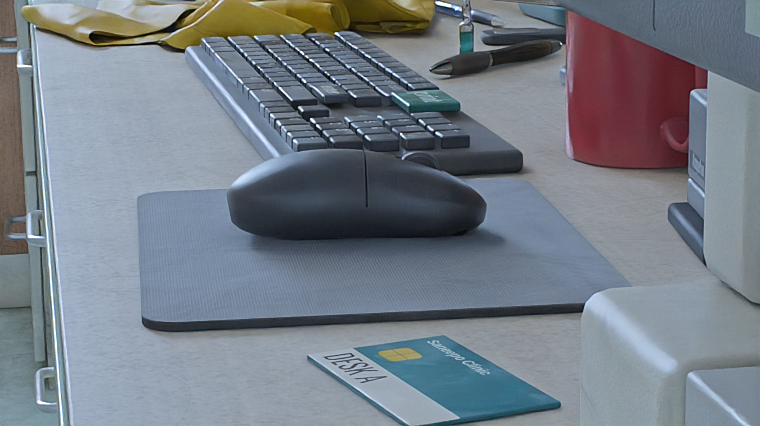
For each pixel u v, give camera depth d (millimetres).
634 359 414
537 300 743
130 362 685
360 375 660
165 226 870
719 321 423
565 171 996
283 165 825
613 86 993
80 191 963
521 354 689
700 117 841
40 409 1934
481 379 655
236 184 834
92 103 1214
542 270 787
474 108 1181
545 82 1274
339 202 817
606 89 995
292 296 753
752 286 430
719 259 445
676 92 990
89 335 718
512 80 1283
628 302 439
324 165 821
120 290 780
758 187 424
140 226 870
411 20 1494
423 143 993
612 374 428
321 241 839
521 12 1632
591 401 446
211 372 673
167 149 1066
